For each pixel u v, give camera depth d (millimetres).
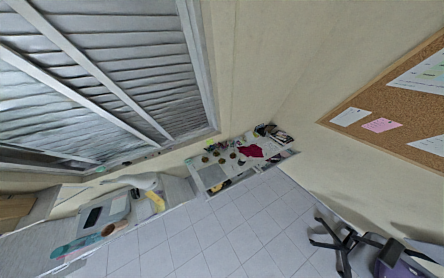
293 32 415
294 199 1312
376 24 398
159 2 272
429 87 380
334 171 886
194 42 369
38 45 240
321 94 657
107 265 980
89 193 724
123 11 263
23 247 631
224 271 930
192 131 815
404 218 677
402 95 432
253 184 1463
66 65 283
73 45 258
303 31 431
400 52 392
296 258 968
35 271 618
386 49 410
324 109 689
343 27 458
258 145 1098
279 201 1303
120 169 658
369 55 446
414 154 493
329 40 510
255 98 672
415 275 622
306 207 1248
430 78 370
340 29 467
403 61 389
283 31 394
